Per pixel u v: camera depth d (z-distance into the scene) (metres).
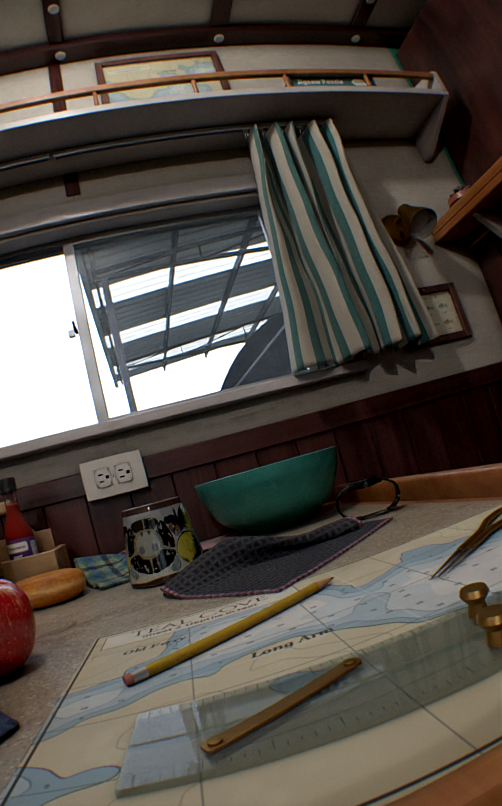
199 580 0.454
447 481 0.536
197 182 1.039
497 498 0.444
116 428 0.884
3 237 0.947
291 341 0.948
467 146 1.147
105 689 0.233
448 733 0.120
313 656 0.214
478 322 1.126
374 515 0.591
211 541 0.850
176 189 1.026
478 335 1.119
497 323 1.138
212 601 0.388
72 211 0.973
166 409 0.908
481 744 0.109
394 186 1.160
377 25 1.206
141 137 0.953
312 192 0.973
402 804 0.063
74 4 0.915
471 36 0.981
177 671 0.239
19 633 0.290
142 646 0.301
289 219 1.022
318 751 0.133
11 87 1.024
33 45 0.991
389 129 1.145
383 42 1.254
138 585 0.536
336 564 0.397
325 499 0.744
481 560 0.274
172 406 0.911
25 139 0.849
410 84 1.261
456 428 1.058
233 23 1.110
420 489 0.598
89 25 0.991
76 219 0.979
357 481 0.591
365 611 0.256
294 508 0.701
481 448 1.062
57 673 0.277
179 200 1.030
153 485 0.916
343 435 1.005
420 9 1.156
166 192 1.020
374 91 0.985
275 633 0.263
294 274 0.942
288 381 0.962
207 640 0.265
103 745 0.167
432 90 1.025
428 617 0.216
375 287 0.948
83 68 1.070
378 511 0.607
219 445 0.948
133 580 0.544
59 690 0.244
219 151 1.085
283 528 0.734
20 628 0.292
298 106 0.989
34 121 0.817
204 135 0.994
